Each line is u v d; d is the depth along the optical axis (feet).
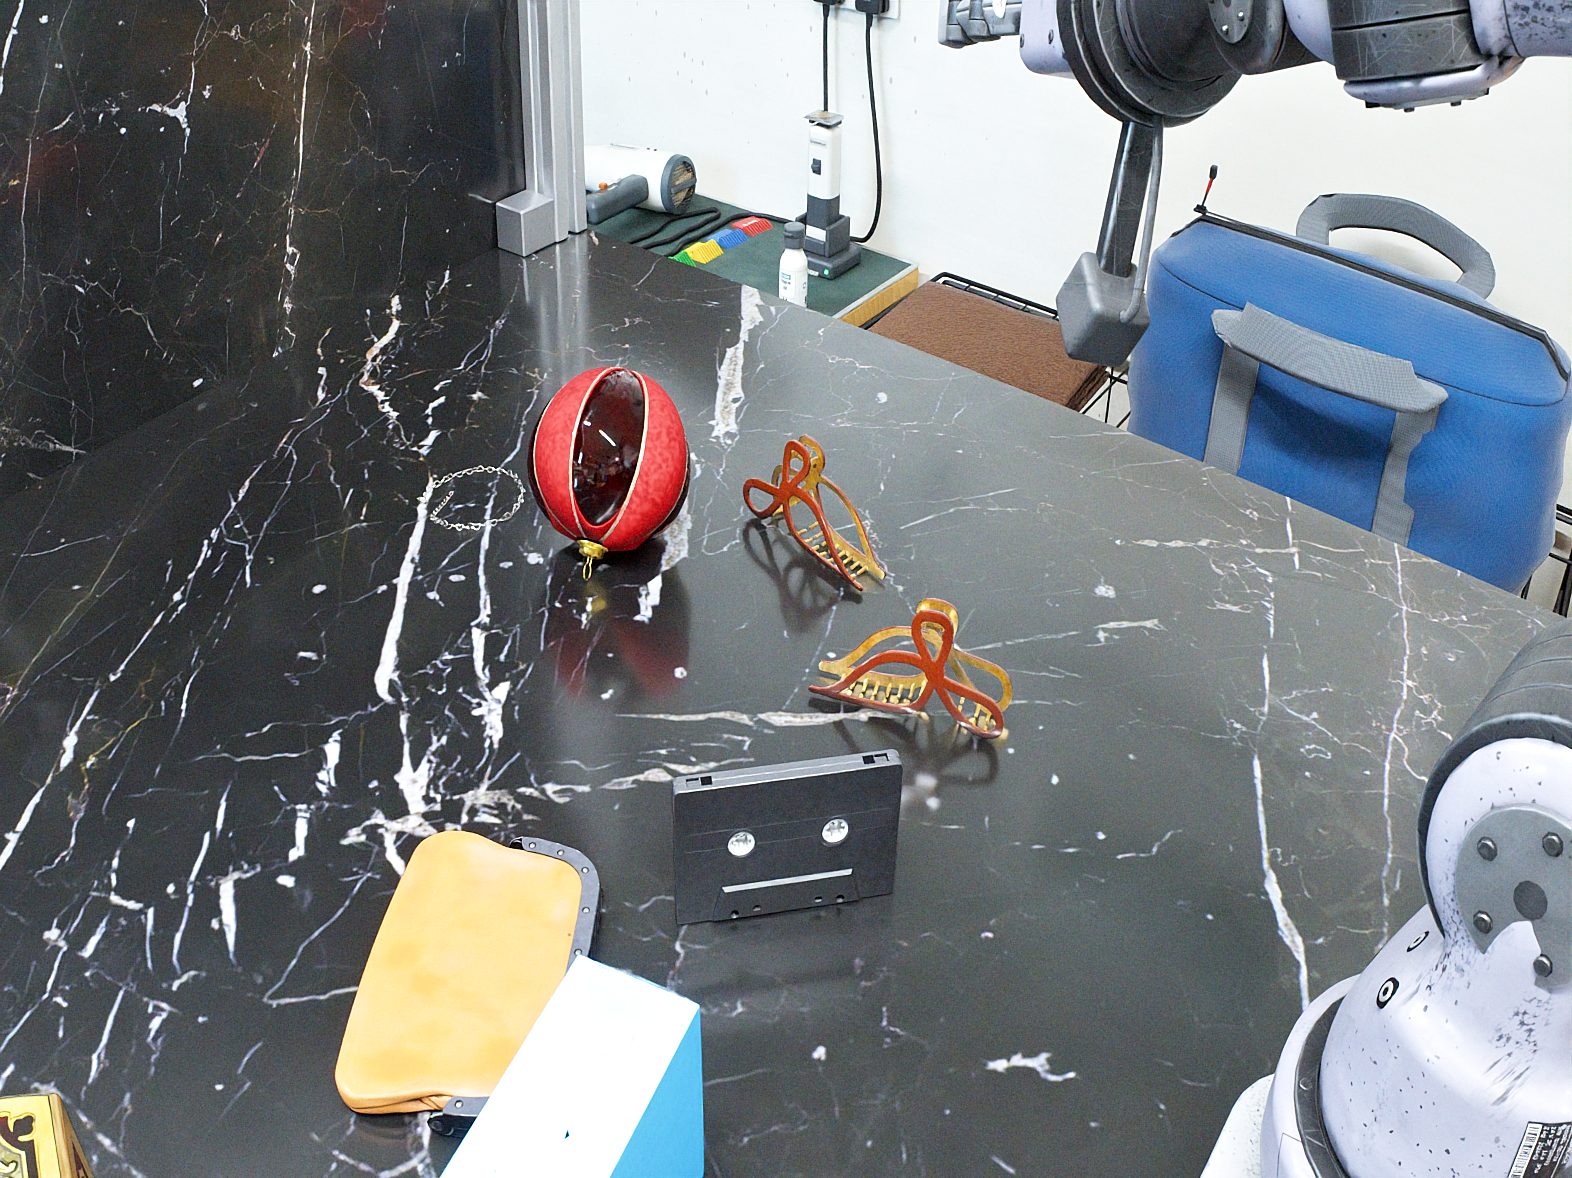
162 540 2.608
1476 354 3.725
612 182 6.543
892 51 5.917
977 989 1.822
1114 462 2.948
